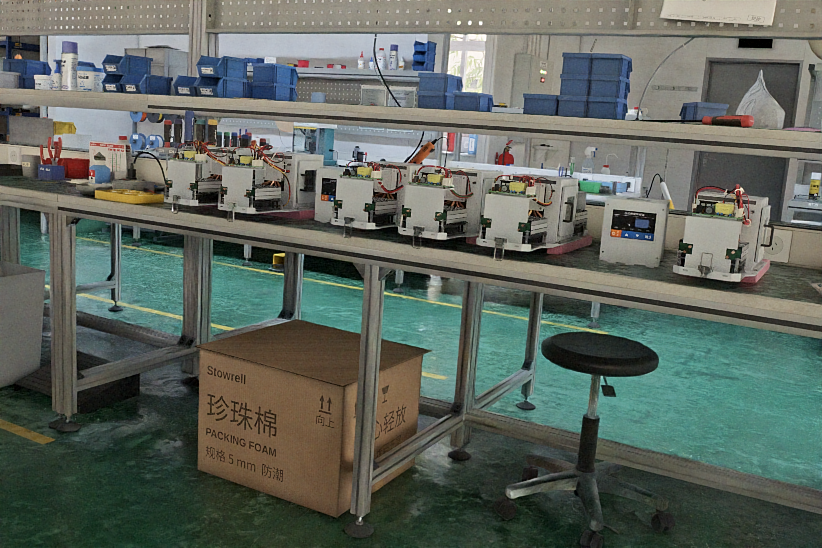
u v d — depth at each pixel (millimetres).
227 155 2405
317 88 6353
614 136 2060
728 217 1606
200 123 2652
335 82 6265
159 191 2891
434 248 1940
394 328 4425
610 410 3304
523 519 2300
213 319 4339
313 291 5254
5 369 3050
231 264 6018
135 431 2734
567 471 2347
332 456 2213
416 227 1939
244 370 2329
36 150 3475
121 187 2676
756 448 2978
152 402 3023
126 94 2886
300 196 2336
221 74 2761
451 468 2621
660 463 2351
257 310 4618
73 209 2535
